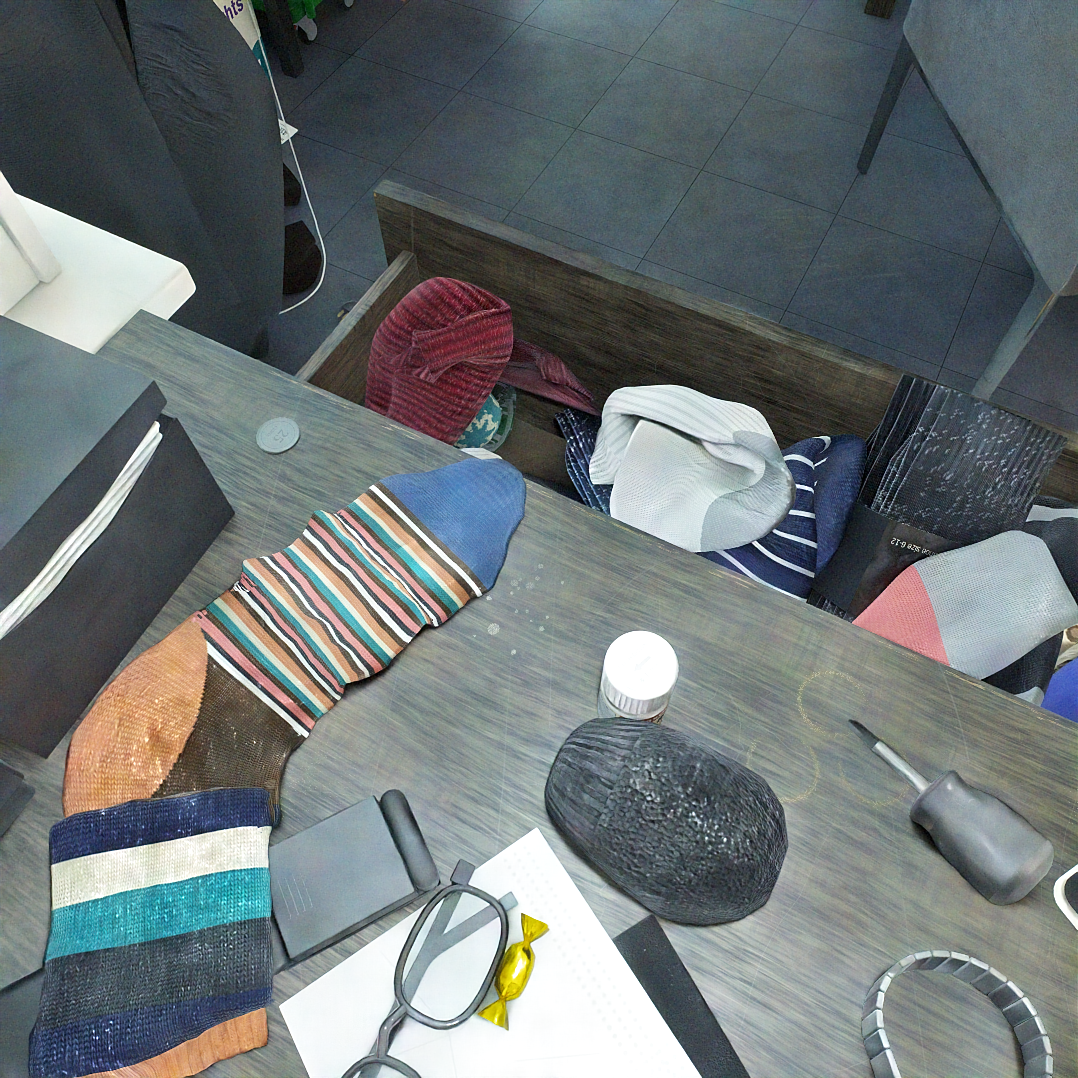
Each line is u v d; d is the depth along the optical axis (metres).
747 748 0.401
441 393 0.650
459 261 0.682
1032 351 1.631
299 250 1.769
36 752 0.393
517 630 0.431
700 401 0.567
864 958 0.358
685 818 0.333
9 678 0.360
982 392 1.527
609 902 0.369
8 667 0.357
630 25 2.157
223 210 1.418
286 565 0.441
